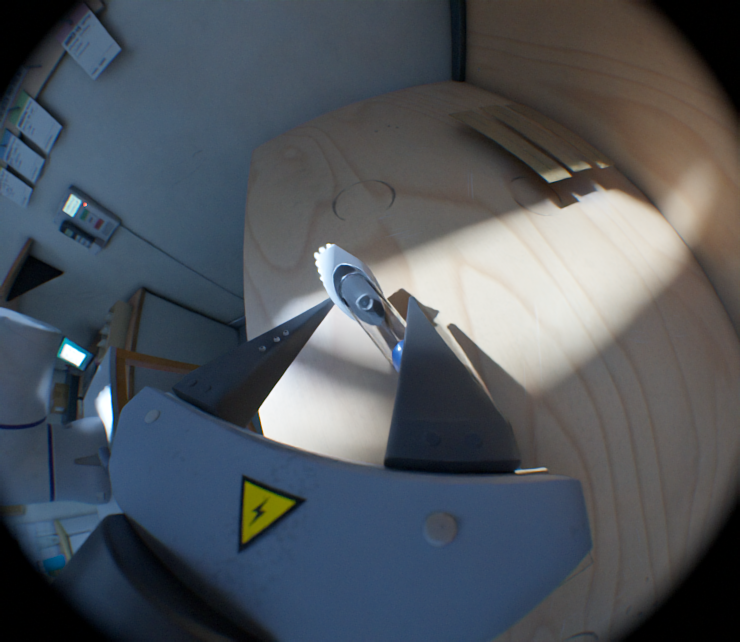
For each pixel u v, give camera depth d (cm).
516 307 17.0
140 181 38.9
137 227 49.7
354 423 16.9
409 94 39.5
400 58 36.6
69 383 66.0
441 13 24.7
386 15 25.2
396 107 37.0
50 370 13.6
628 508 6.5
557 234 18.1
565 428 12.1
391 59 36.6
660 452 7.1
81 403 60.3
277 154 39.7
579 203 18.6
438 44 33.2
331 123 40.0
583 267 16.1
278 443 5.4
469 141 26.9
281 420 18.4
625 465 8.5
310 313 13.9
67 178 22.3
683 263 11.1
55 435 12.0
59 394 56.2
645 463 7.6
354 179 28.5
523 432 13.2
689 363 8.2
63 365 76.0
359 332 19.8
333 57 33.5
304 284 23.4
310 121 44.2
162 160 38.3
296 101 41.8
